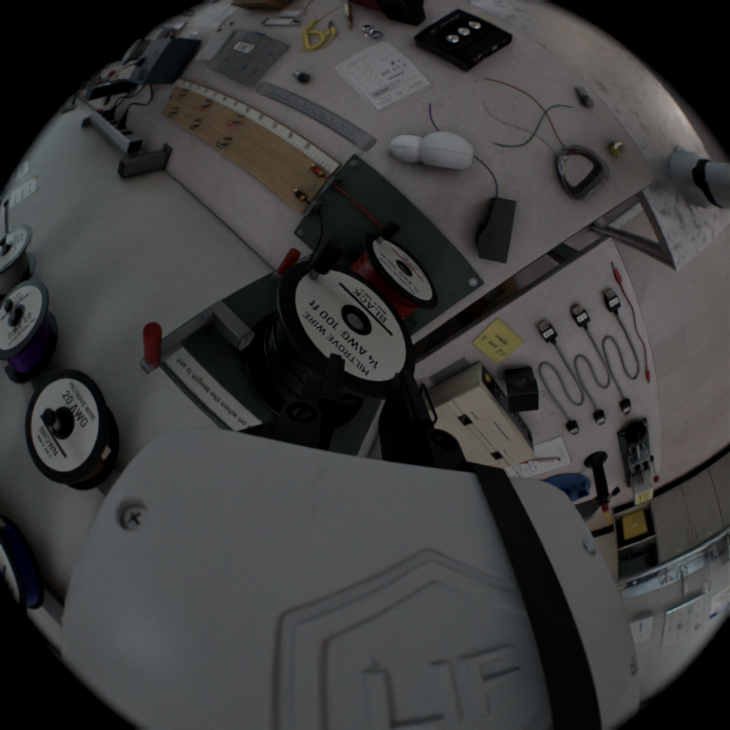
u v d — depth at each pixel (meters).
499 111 0.217
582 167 0.224
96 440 0.144
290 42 0.154
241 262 0.487
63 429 0.117
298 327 0.178
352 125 0.297
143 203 0.337
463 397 0.489
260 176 0.385
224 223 0.494
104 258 0.255
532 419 0.570
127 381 0.255
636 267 0.749
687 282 0.596
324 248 0.185
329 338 0.193
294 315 0.180
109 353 0.243
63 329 0.182
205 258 0.424
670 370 0.912
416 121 0.272
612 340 0.377
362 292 0.253
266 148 0.341
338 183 0.370
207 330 0.212
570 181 0.251
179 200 0.416
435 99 0.234
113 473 0.187
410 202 0.368
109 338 0.247
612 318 0.357
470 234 0.378
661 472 1.334
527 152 0.250
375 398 0.200
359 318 0.233
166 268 0.354
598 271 0.322
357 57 0.189
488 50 0.121
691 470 1.146
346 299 0.230
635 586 1.170
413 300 0.327
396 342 0.253
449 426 0.549
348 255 0.459
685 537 0.806
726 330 0.504
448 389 0.541
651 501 1.412
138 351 0.280
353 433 0.286
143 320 0.299
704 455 0.992
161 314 0.325
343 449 0.268
